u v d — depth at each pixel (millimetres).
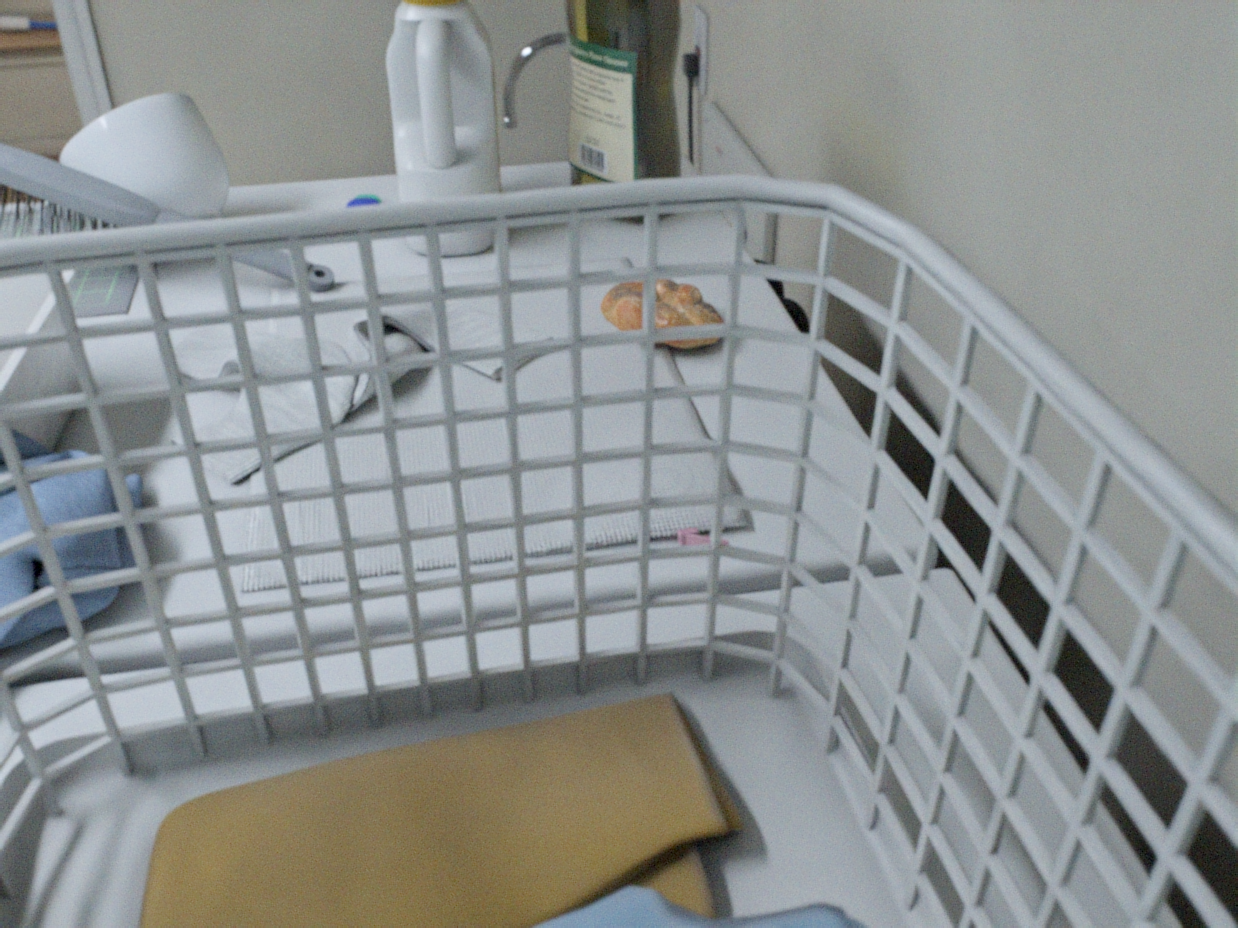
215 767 610
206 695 656
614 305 953
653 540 761
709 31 1803
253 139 2430
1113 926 535
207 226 487
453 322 971
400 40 1049
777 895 545
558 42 2130
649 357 557
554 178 1253
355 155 2482
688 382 917
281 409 871
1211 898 340
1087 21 829
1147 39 765
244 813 550
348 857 537
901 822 548
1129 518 845
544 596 722
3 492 720
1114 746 380
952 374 460
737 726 628
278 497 553
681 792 567
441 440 851
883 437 521
